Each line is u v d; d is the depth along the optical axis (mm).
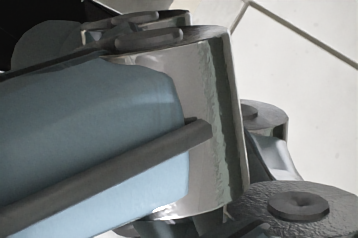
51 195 64
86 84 74
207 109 81
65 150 69
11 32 370
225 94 82
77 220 70
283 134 132
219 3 581
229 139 83
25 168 66
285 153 126
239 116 84
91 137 71
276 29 565
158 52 78
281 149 127
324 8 554
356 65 548
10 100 71
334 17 551
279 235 94
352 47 546
